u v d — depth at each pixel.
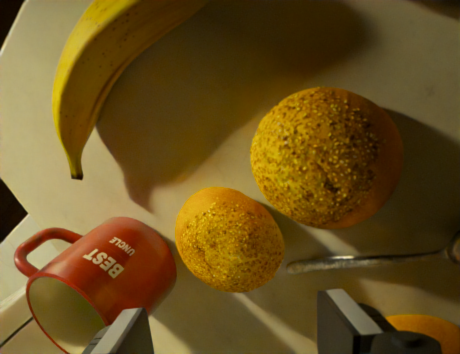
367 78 0.140
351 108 0.137
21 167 0.343
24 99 0.284
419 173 0.149
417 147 0.144
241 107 0.188
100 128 0.260
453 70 0.118
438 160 0.141
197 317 0.324
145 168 0.260
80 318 0.333
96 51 0.184
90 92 0.211
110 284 0.256
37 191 0.352
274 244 0.211
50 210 0.359
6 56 0.263
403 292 0.189
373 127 0.135
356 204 0.156
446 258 0.153
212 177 0.230
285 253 0.230
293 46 0.151
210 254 0.229
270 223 0.209
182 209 0.241
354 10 0.127
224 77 0.183
